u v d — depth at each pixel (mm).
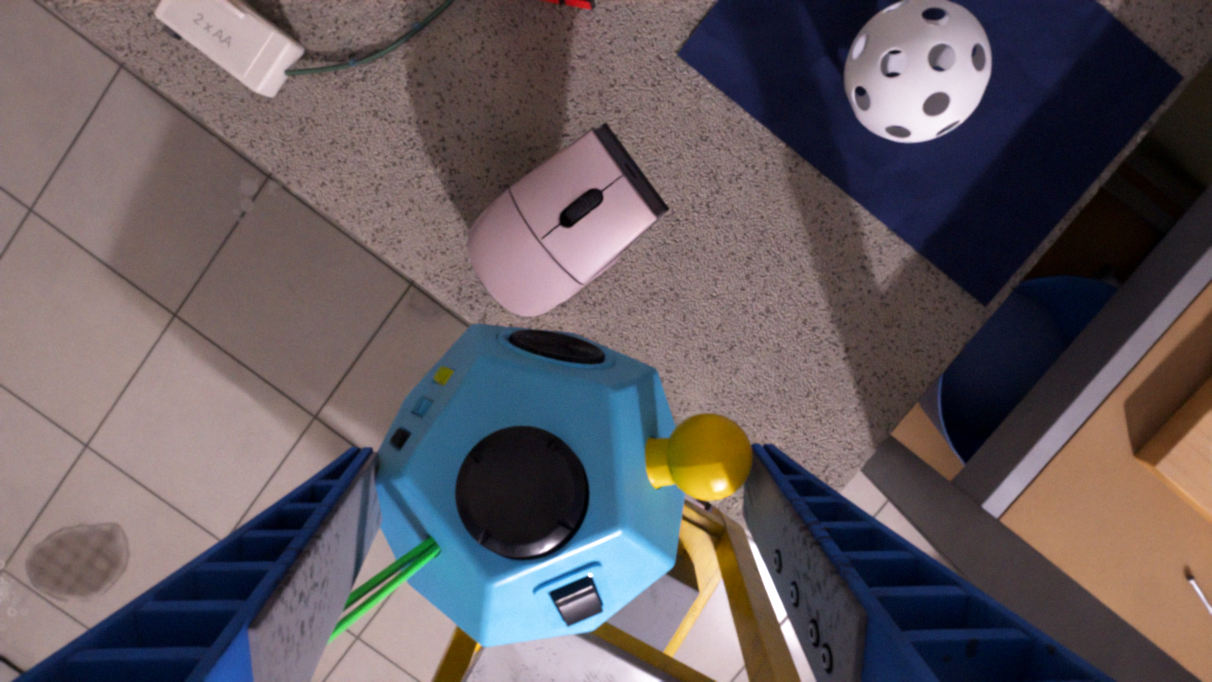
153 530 1446
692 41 455
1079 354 435
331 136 470
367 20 459
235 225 1359
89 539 1452
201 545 1448
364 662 1475
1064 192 463
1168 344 406
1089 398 412
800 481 129
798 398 486
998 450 441
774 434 490
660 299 479
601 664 674
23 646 1487
